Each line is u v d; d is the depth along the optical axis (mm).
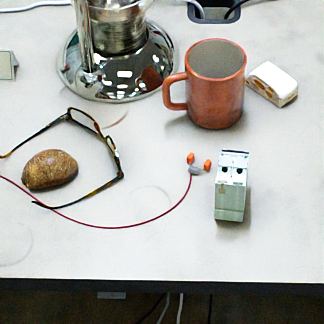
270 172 1149
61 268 1060
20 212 1117
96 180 1148
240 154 1065
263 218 1101
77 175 1155
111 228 1096
